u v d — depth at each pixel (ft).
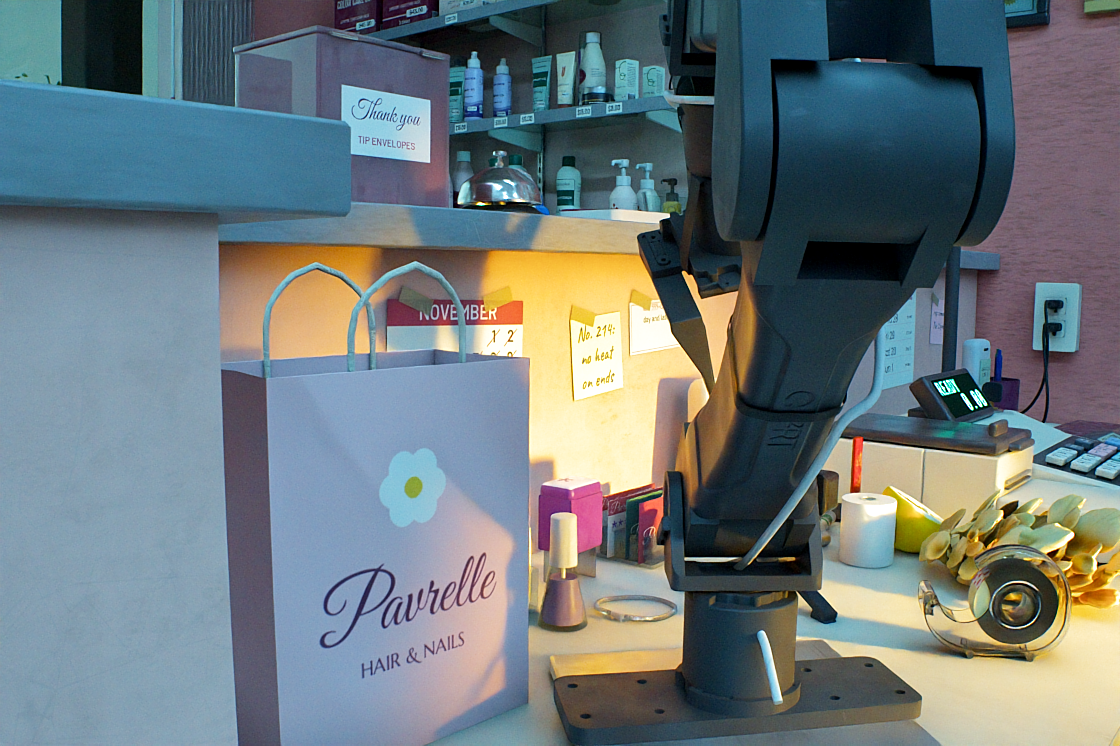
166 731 0.939
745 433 1.459
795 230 1.070
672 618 2.385
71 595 0.858
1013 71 5.611
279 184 0.947
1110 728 1.754
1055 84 5.464
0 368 0.798
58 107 0.779
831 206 1.040
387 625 1.637
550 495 2.609
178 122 0.861
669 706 1.730
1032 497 2.958
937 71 1.044
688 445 1.721
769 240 1.085
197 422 0.944
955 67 1.060
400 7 7.988
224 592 0.979
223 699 0.986
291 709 1.511
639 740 1.658
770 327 1.243
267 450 1.450
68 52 15.309
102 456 0.872
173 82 7.612
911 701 1.738
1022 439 3.103
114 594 0.890
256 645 1.535
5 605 0.814
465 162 8.128
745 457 1.517
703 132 1.899
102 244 0.857
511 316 2.782
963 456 3.012
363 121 2.408
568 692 1.788
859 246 1.184
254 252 2.149
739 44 1.018
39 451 0.828
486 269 2.698
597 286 3.068
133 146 0.831
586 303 3.034
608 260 3.099
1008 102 1.010
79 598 0.864
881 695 1.767
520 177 3.008
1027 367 5.708
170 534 0.930
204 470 0.953
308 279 2.264
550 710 1.868
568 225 2.741
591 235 2.820
